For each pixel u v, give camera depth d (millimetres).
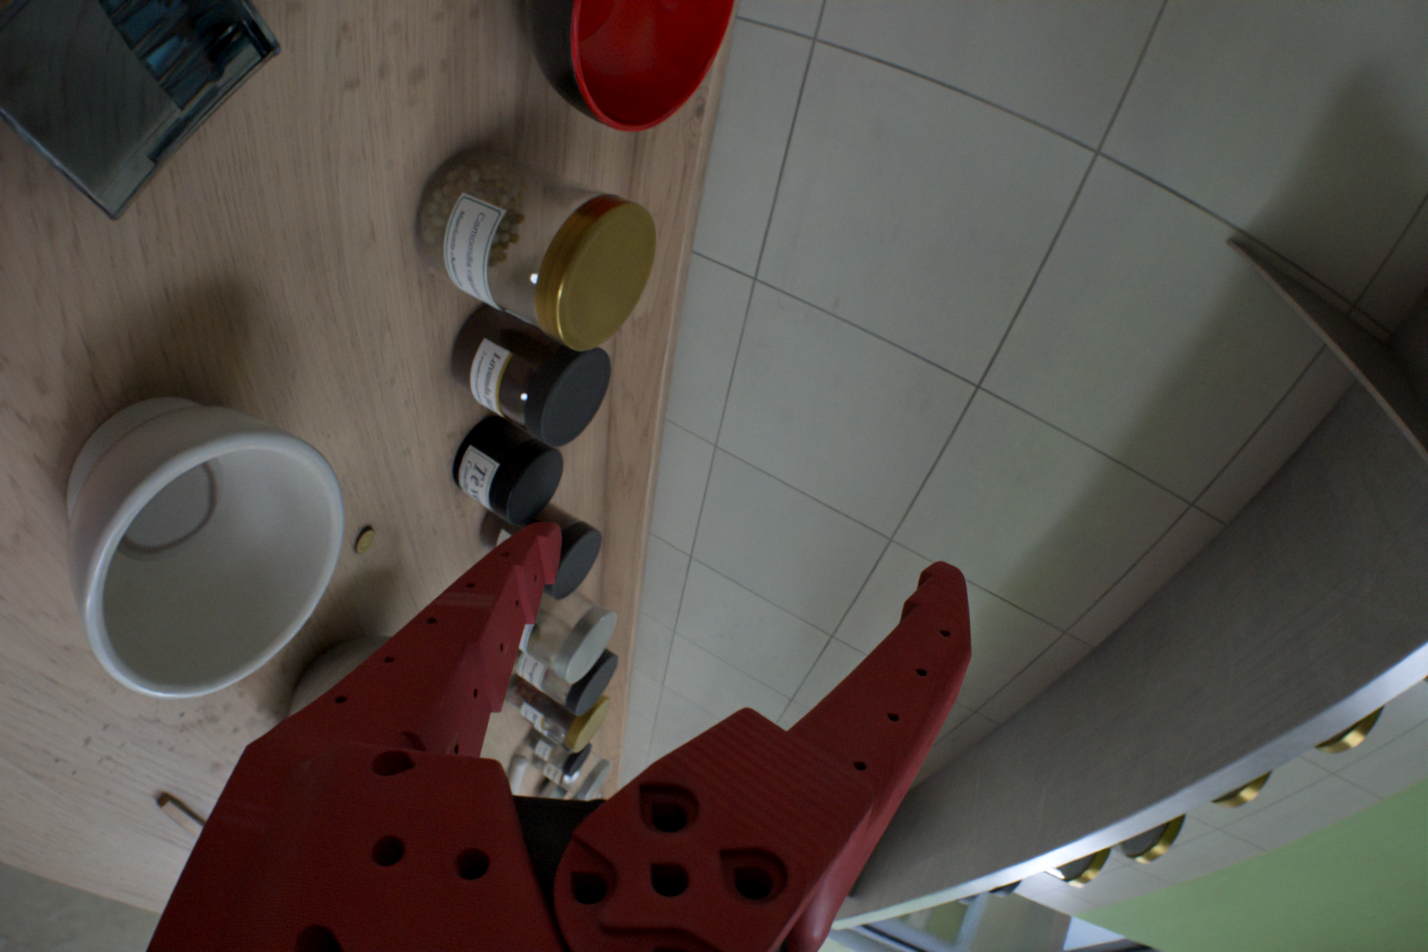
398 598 480
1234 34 268
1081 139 351
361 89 249
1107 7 296
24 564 176
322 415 330
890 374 524
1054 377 456
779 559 733
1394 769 472
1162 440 439
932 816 756
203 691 223
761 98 433
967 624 99
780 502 676
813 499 651
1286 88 269
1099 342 423
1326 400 354
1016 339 454
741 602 822
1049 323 434
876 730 78
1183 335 388
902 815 881
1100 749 462
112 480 168
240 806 53
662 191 496
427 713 75
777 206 481
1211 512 448
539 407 396
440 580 530
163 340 215
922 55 366
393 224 314
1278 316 345
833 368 547
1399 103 234
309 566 279
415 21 252
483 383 409
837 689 85
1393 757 465
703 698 1053
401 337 363
